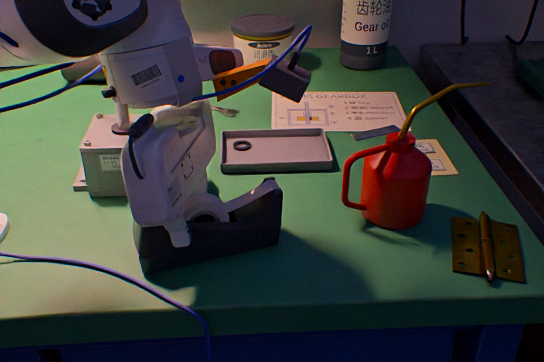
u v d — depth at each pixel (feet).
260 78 1.765
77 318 1.856
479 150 4.568
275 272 2.010
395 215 2.178
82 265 2.046
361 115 3.066
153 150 1.647
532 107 3.143
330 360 2.236
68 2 1.417
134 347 2.139
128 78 1.731
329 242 2.151
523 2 3.986
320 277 1.988
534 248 2.125
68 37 1.447
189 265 2.042
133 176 1.658
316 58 3.802
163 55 1.718
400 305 1.910
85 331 1.887
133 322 1.880
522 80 3.460
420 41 4.080
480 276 1.995
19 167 2.618
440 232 2.204
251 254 2.093
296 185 2.487
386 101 3.216
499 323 1.976
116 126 2.416
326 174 2.563
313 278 1.983
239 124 2.985
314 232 2.203
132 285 1.957
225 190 2.454
